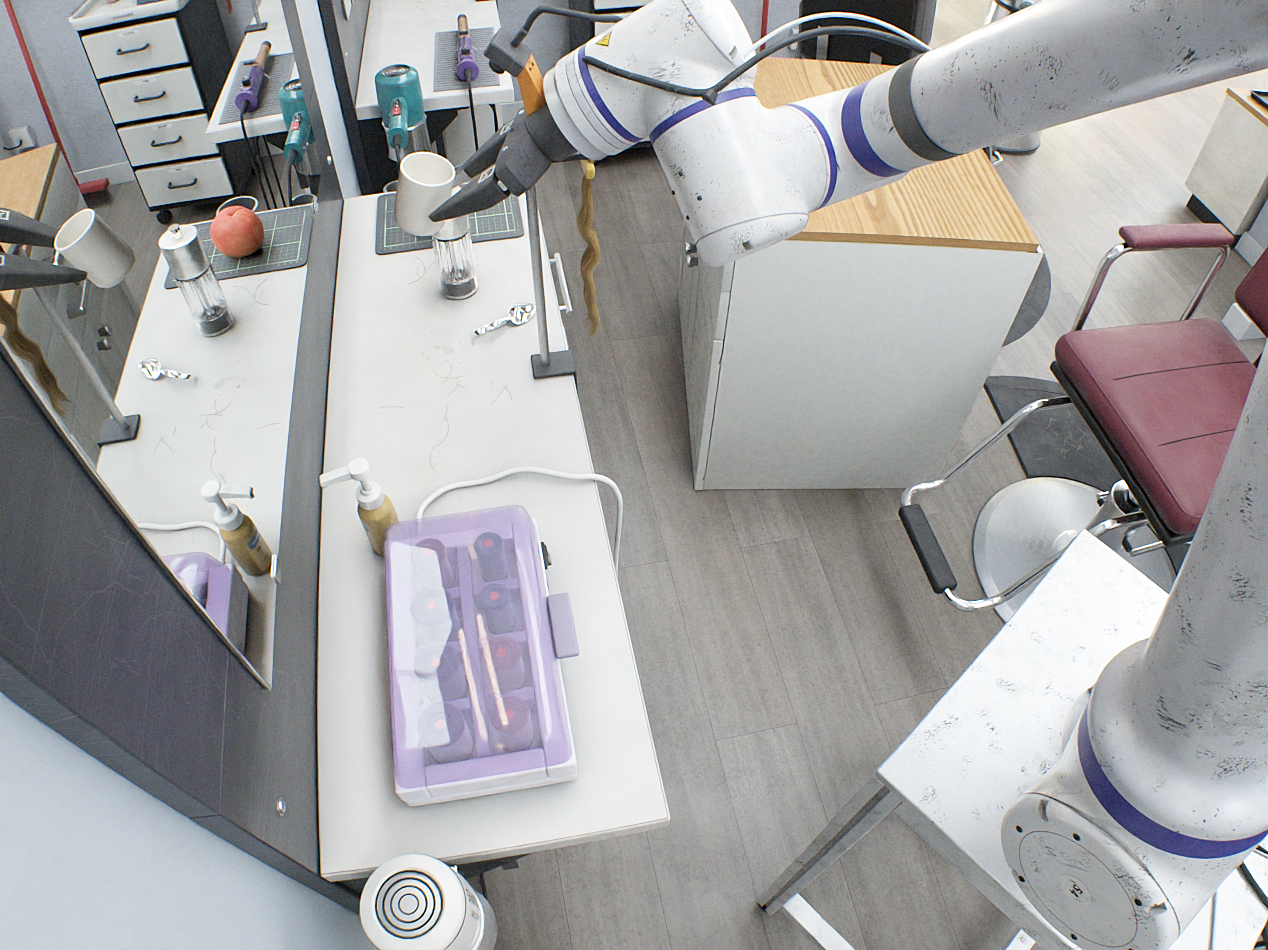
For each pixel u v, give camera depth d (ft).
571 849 4.899
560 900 4.698
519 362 3.578
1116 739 1.492
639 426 7.106
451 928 1.915
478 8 6.189
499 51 2.143
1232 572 1.141
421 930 1.899
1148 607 2.899
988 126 1.770
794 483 6.644
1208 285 5.139
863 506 6.625
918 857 4.878
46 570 1.162
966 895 4.713
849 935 4.579
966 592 6.128
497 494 3.127
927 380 5.705
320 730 2.514
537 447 3.278
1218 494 1.187
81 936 1.137
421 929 1.901
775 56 10.401
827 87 5.915
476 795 2.367
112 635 1.347
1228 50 1.205
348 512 3.055
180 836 1.604
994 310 5.175
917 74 1.866
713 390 5.742
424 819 2.354
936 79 1.804
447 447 3.267
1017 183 9.955
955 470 5.518
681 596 6.068
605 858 4.870
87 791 1.282
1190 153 11.039
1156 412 4.523
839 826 3.010
